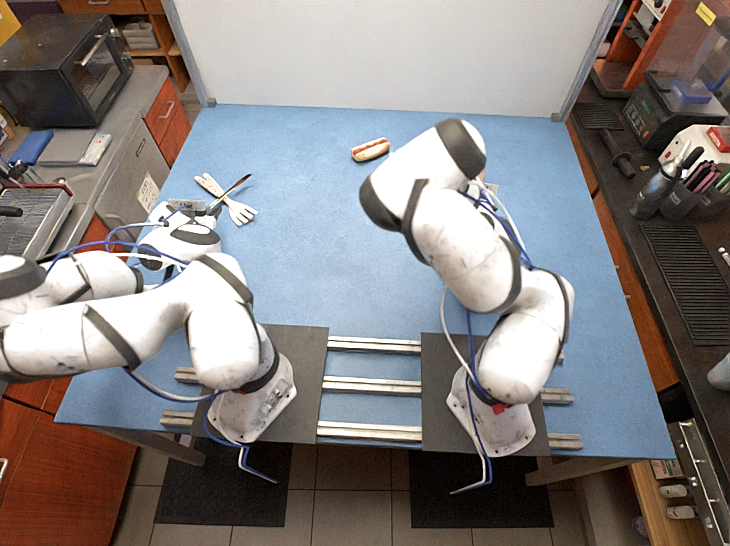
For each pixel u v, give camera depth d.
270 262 1.195
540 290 0.617
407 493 1.658
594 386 0.996
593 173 1.511
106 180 1.439
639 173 1.455
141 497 1.632
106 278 0.748
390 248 1.229
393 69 1.473
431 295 1.138
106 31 1.580
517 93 1.526
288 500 1.638
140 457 1.718
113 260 0.771
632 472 1.290
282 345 1.010
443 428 0.903
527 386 0.584
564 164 1.452
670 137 1.462
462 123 0.570
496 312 0.610
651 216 1.326
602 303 1.129
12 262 0.583
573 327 1.087
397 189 0.599
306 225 1.276
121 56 1.684
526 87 1.502
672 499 1.239
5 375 0.604
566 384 0.998
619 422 0.947
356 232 1.263
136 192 1.630
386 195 0.609
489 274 0.565
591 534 1.513
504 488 1.668
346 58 1.447
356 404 0.966
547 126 1.575
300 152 1.470
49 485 1.177
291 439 0.886
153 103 1.744
